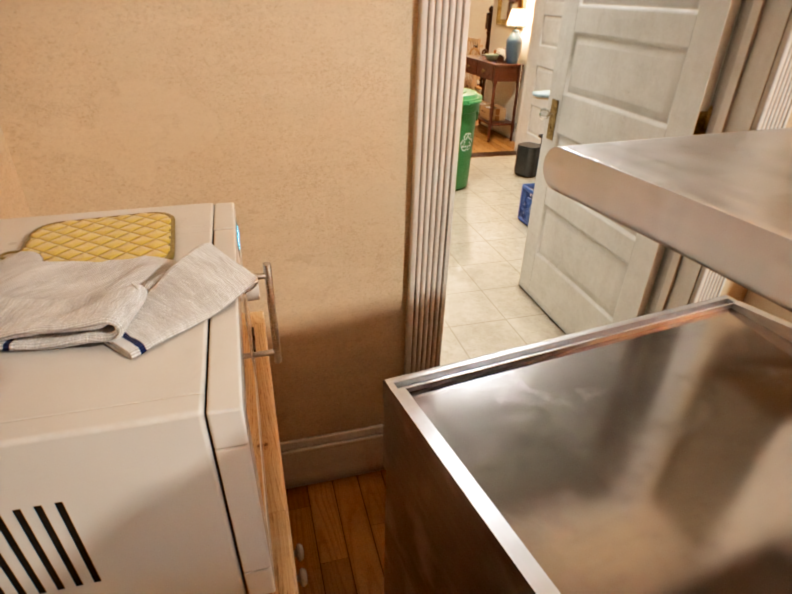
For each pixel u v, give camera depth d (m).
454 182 1.272
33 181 1.038
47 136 1.005
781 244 0.266
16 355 0.472
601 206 0.380
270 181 1.171
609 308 2.119
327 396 1.538
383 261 1.356
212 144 1.097
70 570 0.465
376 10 1.051
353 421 1.619
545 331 2.489
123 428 0.403
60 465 0.404
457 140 1.219
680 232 0.321
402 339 1.505
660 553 0.682
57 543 0.444
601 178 0.375
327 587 1.394
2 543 0.428
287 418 1.540
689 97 1.596
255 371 0.842
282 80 1.071
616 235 2.017
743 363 1.049
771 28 1.354
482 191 4.231
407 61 1.118
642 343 1.103
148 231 0.690
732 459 0.826
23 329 0.466
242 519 0.491
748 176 0.356
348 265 1.334
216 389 0.442
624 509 0.742
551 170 0.424
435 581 0.902
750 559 0.675
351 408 1.589
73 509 0.430
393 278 1.391
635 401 0.943
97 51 0.957
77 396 0.427
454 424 0.884
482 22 8.092
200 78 1.028
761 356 1.071
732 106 1.500
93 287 0.565
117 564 0.477
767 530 0.713
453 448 0.837
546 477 0.790
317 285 1.339
